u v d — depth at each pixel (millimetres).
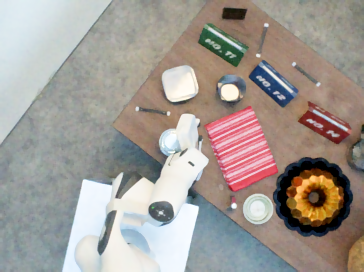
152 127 2509
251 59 2511
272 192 2495
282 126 2502
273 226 2492
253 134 2491
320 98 2503
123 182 2017
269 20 2514
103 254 1924
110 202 1997
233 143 2493
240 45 2403
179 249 2519
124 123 2511
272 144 2501
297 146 2499
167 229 2522
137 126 2510
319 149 2497
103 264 1911
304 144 2499
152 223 2053
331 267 2484
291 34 2511
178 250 2519
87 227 2527
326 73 2505
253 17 2515
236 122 2493
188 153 2003
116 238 1930
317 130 2477
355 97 2501
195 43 2516
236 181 2483
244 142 2492
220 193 2498
